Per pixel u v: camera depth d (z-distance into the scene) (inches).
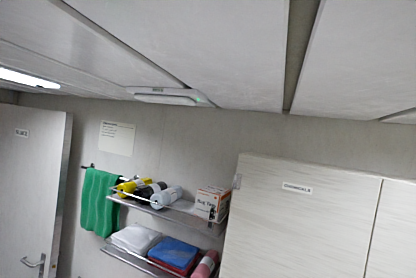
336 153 30.22
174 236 41.44
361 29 8.68
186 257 34.21
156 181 43.18
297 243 22.10
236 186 24.77
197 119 39.36
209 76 18.56
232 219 25.01
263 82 17.93
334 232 20.73
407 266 18.57
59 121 46.42
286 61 14.42
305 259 21.79
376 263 19.42
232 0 8.00
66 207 55.01
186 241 40.34
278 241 22.88
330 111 25.63
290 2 8.59
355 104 20.62
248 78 17.45
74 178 53.70
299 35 10.92
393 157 27.63
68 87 38.33
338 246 20.59
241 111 35.95
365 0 7.12
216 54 13.42
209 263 32.93
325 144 30.79
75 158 53.54
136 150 45.32
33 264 47.02
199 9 8.88
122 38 13.04
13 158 54.11
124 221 46.78
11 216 54.36
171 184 41.70
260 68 14.73
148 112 44.01
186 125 40.31
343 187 20.41
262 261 23.57
